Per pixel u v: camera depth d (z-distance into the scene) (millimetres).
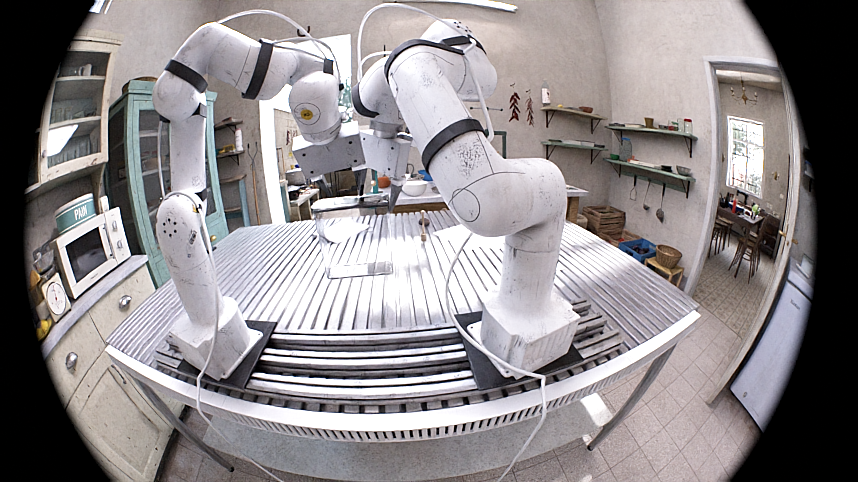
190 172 324
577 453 658
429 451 659
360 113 485
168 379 259
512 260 317
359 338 415
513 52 1858
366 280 669
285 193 3353
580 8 1665
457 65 281
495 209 219
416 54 246
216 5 1219
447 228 1031
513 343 302
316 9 1530
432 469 586
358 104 469
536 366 301
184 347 258
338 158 467
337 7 1555
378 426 279
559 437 619
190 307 274
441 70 244
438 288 620
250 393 295
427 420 289
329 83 339
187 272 265
